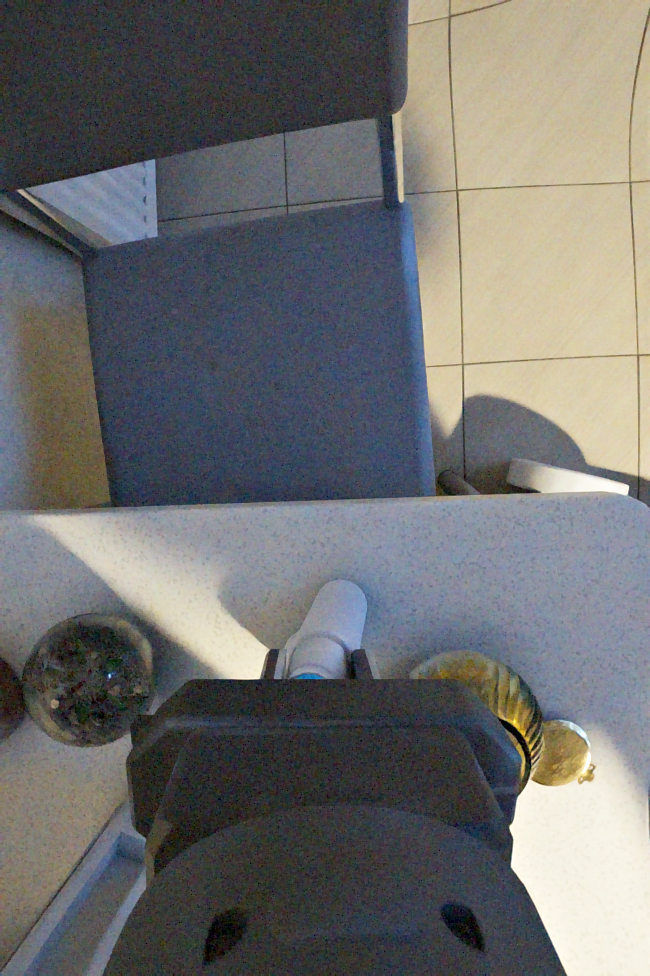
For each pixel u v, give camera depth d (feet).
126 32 0.952
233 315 1.885
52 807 1.190
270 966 0.211
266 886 0.248
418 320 1.833
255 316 1.876
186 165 3.404
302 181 3.334
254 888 0.249
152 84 1.052
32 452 2.378
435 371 3.370
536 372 3.301
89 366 2.860
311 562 1.051
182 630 1.098
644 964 1.062
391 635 1.048
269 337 1.879
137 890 0.806
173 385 1.938
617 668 1.004
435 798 0.396
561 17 3.063
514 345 3.297
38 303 2.424
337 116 1.208
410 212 1.803
